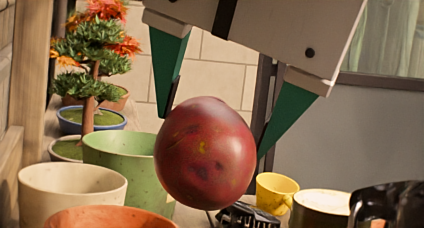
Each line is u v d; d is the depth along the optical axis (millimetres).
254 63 3132
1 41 2275
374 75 3239
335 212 679
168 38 492
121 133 974
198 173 479
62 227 623
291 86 478
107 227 654
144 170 860
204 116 490
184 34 484
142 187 866
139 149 981
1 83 2163
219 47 3098
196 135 482
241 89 3147
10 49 2382
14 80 934
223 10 451
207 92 3129
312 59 451
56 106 1742
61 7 2906
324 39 442
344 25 434
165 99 519
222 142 478
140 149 981
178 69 515
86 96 1156
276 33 451
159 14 482
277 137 503
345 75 3210
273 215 988
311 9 436
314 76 467
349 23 432
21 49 927
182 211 965
